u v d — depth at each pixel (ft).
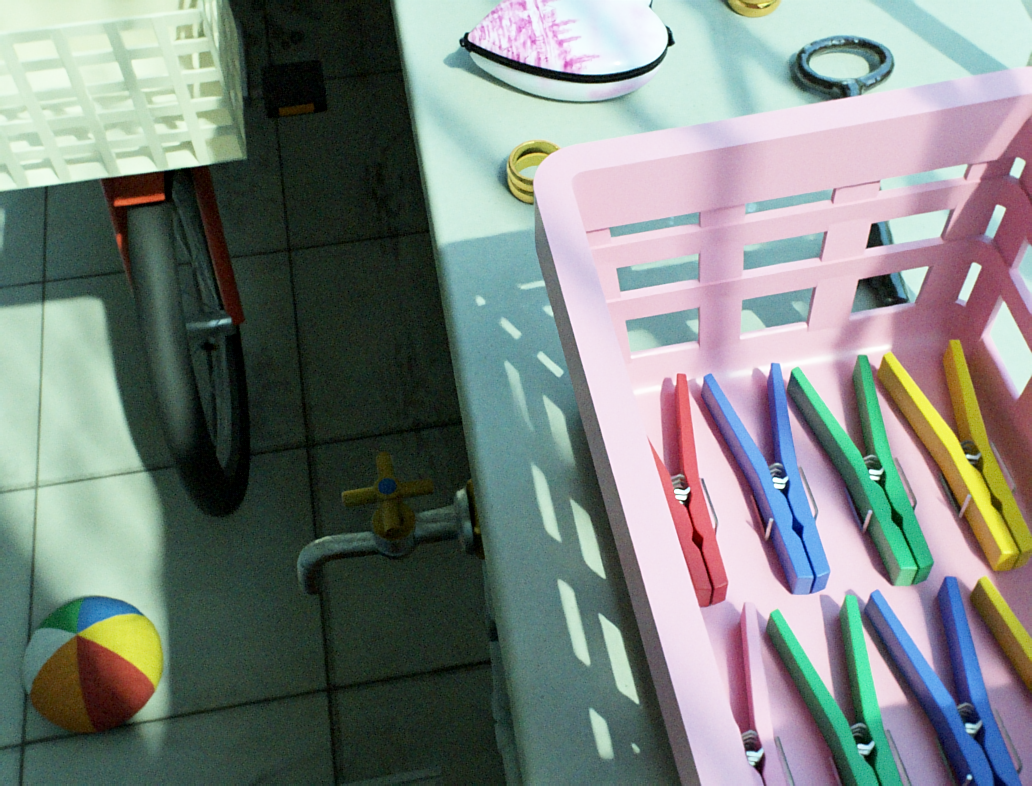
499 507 1.444
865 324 1.508
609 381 1.128
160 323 4.296
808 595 1.366
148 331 4.300
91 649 4.505
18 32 3.619
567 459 1.475
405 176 6.212
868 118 1.288
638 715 1.314
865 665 1.282
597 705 1.320
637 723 1.310
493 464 1.474
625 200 1.302
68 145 3.934
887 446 1.414
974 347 1.497
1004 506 1.373
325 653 4.923
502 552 1.414
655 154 1.270
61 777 4.704
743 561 1.388
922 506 1.419
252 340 5.712
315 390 5.564
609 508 1.132
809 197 1.677
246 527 5.217
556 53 1.714
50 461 5.404
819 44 1.790
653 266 1.623
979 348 1.488
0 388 5.604
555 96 1.761
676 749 1.016
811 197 1.677
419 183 6.187
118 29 3.651
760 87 1.784
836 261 1.428
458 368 1.556
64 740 4.775
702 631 1.002
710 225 1.362
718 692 0.976
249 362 5.649
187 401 4.365
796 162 1.308
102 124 4.154
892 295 1.554
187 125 3.934
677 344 1.486
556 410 1.511
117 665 4.526
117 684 4.527
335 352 5.668
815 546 1.351
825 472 1.444
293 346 5.690
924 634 1.341
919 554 1.344
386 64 6.620
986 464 1.400
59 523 5.248
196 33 4.339
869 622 1.349
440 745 4.725
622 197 1.298
